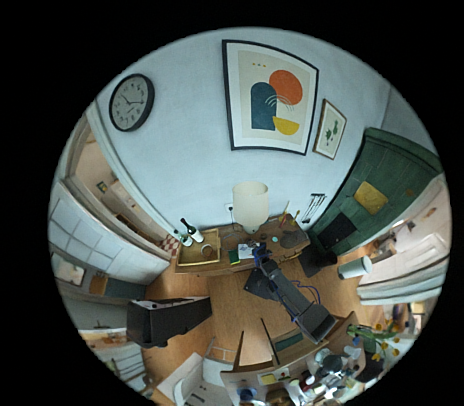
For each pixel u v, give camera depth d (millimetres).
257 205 399
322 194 757
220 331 563
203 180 423
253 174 480
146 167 196
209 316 650
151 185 286
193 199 500
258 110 163
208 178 424
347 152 305
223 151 323
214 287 1007
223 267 540
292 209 873
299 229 714
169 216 524
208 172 394
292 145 327
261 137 285
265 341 467
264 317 721
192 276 1083
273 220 815
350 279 773
